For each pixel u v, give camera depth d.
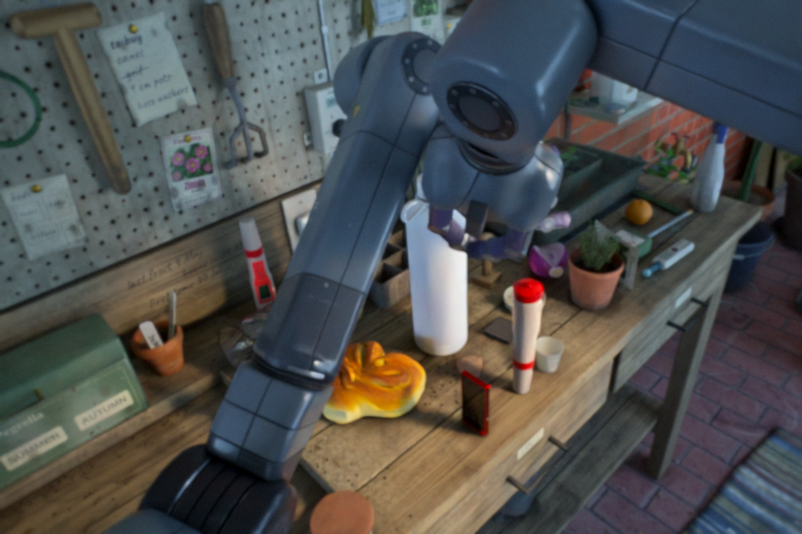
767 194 2.575
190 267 0.941
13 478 0.733
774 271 2.491
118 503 0.737
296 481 0.749
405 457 0.734
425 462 0.725
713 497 1.616
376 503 0.681
